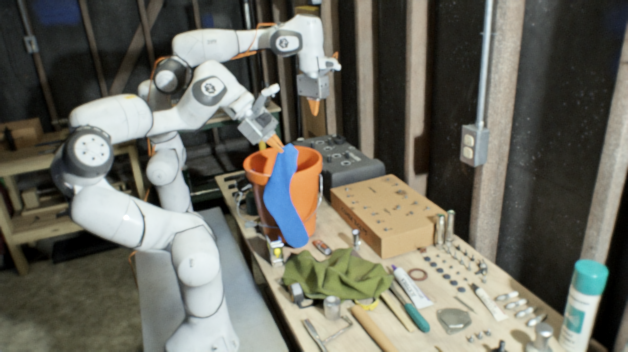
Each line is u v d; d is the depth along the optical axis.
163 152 1.639
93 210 0.990
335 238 1.603
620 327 1.050
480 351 1.101
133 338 2.345
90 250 3.080
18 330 2.447
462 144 1.387
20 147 2.866
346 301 1.300
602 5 1.022
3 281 2.870
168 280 1.595
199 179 3.523
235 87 1.342
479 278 1.352
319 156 1.562
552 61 1.184
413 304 1.270
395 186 1.764
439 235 1.478
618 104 0.948
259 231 1.666
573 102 1.151
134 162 2.923
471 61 1.471
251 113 1.355
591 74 1.087
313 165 1.631
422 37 1.612
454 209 1.731
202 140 4.160
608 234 1.066
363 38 1.969
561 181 1.239
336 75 2.428
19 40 3.360
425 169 1.835
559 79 1.176
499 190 1.452
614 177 0.995
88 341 2.343
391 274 1.399
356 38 1.986
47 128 3.649
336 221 1.708
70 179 0.991
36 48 3.304
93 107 1.058
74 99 3.645
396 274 1.354
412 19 1.573
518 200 1.404
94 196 0.998
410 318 1.221
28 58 3.425
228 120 3.046
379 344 1.128
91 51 3.566
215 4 3.778
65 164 0.959
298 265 1.419
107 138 1.008
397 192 1.717
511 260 1.490
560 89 1.180
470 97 1.514
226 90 1.311
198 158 4.062
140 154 4.000
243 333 1.338
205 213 2.023
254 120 1.346
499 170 1.419
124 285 2.760
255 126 1.335
